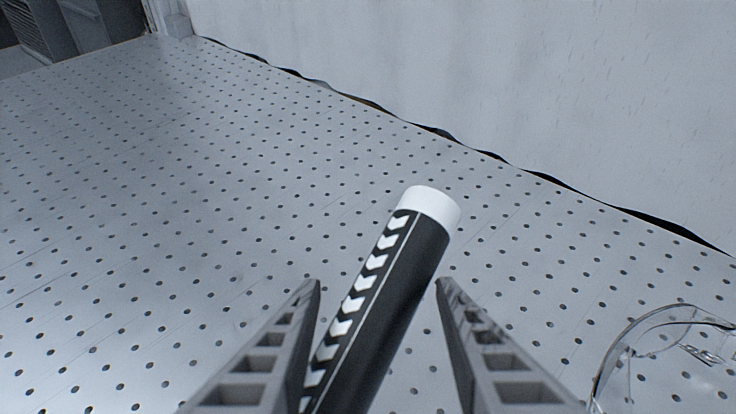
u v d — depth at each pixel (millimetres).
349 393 127
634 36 425
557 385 94
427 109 646
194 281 457
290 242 492
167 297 441
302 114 699
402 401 357
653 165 477
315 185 566
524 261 463
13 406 363
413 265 146
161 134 666
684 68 414
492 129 589
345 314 139
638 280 441
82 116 713
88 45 2303
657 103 440
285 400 99
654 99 440
